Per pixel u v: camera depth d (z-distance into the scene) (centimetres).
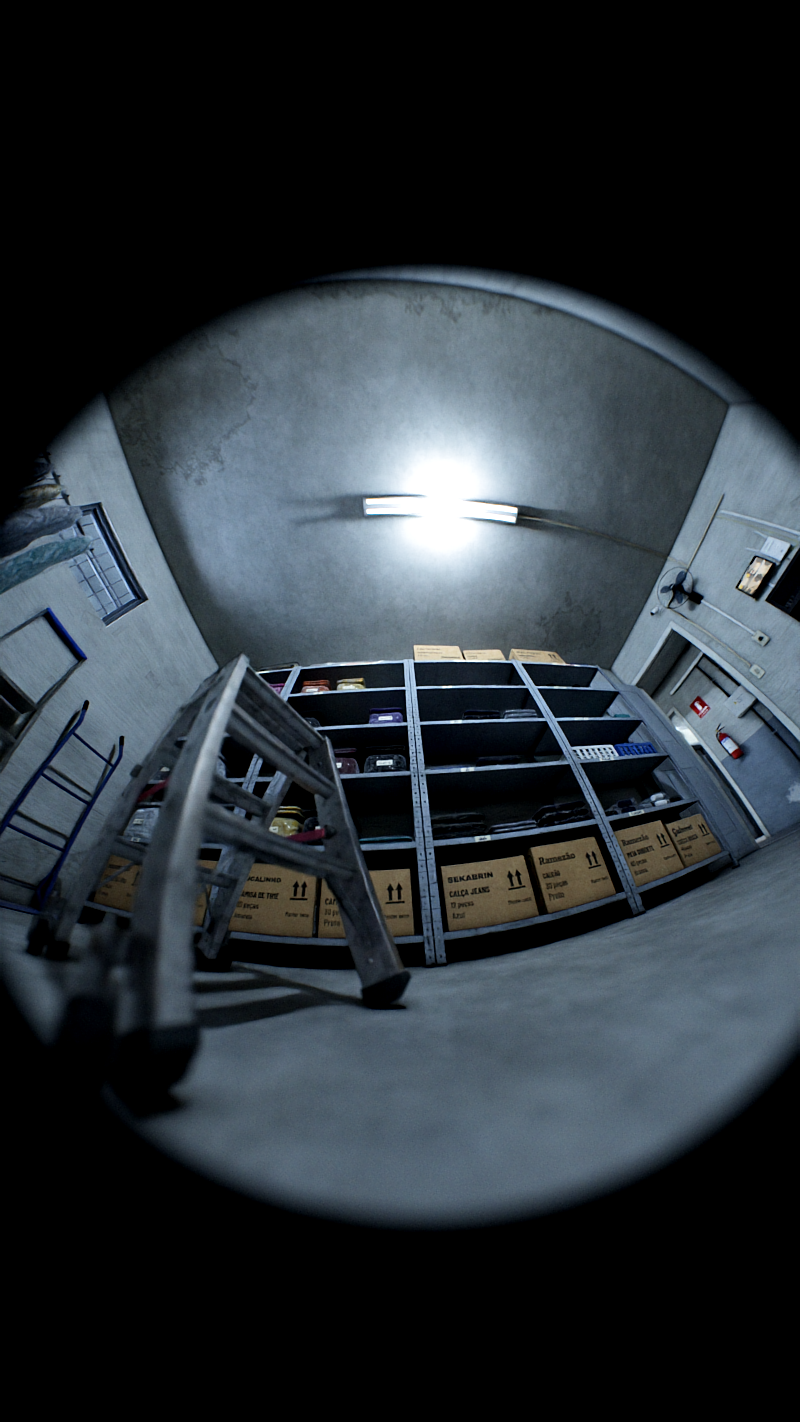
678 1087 6.3
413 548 179.4
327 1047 19.9
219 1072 11.6
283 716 72.0
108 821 37.0
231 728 44.3
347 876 50.7
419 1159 6.1
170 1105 6.3
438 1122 9.0
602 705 204.6
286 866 38.1
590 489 139.2
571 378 78.8
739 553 109.7
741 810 304.1
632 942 46.3
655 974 24.3
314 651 244.8
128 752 130.7
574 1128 6.5
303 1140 6.8
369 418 103.0
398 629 237.4
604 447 112.4
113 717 118.2
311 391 83.9
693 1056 8.0
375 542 172.6
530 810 161.2
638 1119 5.5
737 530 104.2
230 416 83.4
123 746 117.3
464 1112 9.7
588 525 162.5
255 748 49.7
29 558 33.6
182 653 182.8
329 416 98.4
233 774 153.8
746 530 97.7
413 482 139.9
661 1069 8.4
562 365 73.0
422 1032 24.5
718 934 26.8
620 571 192.7
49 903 23.2
